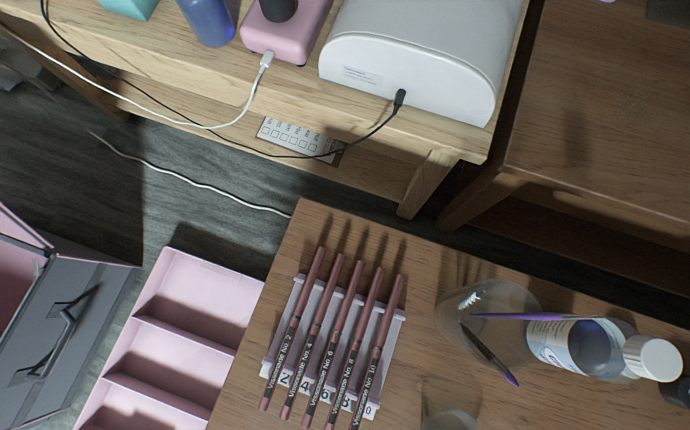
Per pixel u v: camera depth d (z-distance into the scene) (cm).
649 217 41.0
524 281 37.5
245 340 35.9
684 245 49.9
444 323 36.4
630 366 23.5
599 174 40.8
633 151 41.5
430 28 34.2
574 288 81.2
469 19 34.7
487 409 34.3
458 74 34.5
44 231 82.2
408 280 37.5
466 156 42.3
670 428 33.8
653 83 44.0
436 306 36.8
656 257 71.1
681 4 47.2
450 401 34.4
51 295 60.0
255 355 35.5
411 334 36.1
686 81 44.1
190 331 78.3
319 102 43.3
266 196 87.1
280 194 87.2
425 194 64.9
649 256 71.2
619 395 34.6
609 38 45.8
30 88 95.2
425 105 41.3
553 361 31.3
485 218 73.3
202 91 57.4
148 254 83.2
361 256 38.2
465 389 34.7
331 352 33.1
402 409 34.3
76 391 74.2
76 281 64.3
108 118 92.8
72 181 88.1
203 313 79.4
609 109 43.0
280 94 43.8
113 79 83.3
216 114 80.8
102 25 46.3
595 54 45.1
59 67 70.8
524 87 43.9
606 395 34.6
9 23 58.5
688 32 46.0
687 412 34.2
